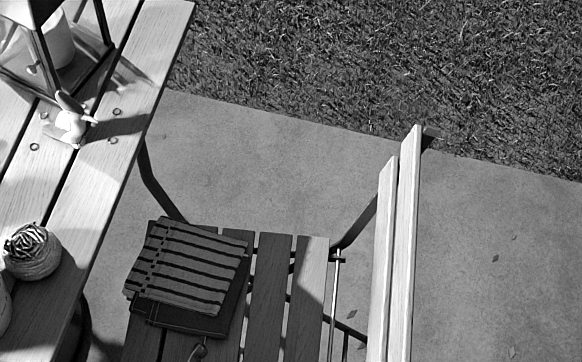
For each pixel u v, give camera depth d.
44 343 1.340
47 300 1.371
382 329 1.357
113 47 1.578
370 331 1.401
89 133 1.506
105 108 1.528
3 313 1.316
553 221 2.261
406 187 1.387
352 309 2.154
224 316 1.646
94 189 1.458
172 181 2.311
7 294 1.334
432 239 2.238
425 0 2.577
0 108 1.528
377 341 1.359
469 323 2.139
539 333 2.128
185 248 1.709
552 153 2.363
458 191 2.299
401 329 1.272
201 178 2.315
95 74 1.560
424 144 1.434
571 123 2.386
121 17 1.616
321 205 2.281
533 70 2.470
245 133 2.377
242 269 1.690
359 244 2.232
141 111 1.526
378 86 2.444
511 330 2.131
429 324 2.138
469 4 2.575
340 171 2.325
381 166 2.332
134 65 1.569
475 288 2.179
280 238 1.738
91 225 1.429
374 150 2.354
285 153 2.349
